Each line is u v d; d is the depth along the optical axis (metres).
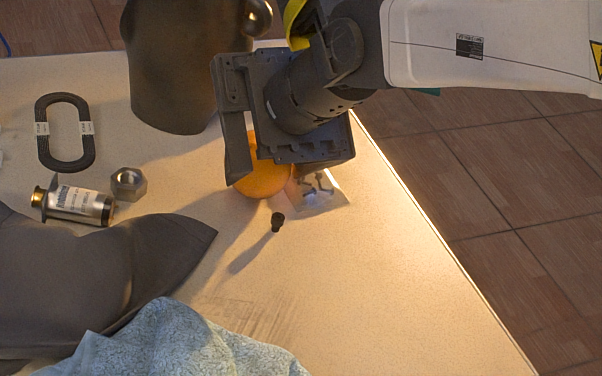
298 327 0.700
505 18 0.434
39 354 0.602
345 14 0.541
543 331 1.862
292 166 0.796
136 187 0.763
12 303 0.644
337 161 0.729
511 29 0.432
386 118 2.350
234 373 0.581
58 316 0.640
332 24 0.543
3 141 0.796
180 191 0.794
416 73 0.499
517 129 2.440
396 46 0.503
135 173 0.777
